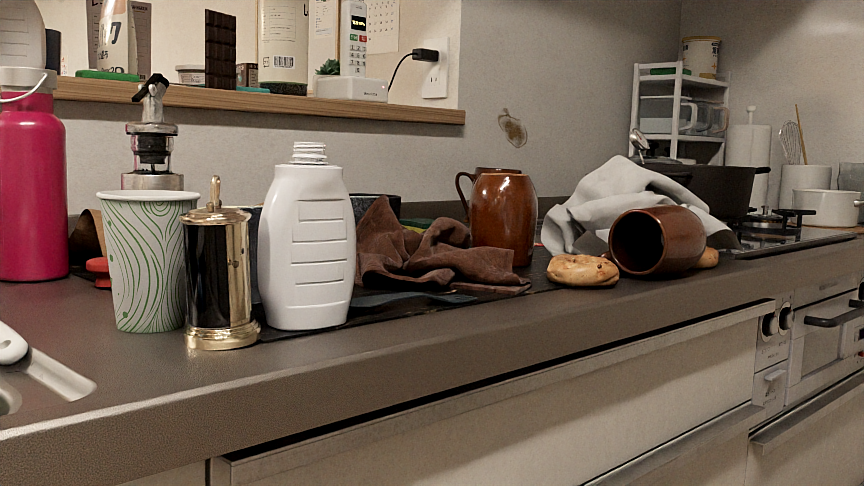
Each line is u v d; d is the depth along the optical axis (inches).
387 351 22.57
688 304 35.99
